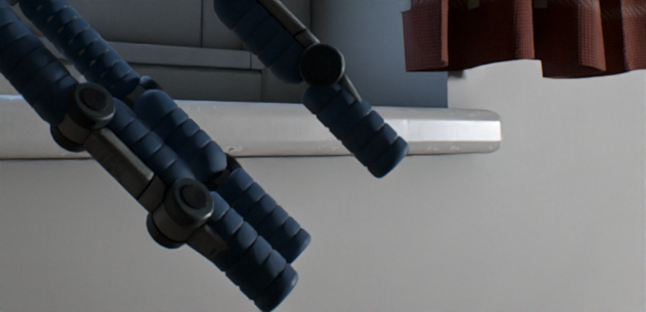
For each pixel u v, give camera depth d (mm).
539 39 574
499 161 644
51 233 448
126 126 277
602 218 706
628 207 727
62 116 273
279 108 505
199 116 472
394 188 583
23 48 277
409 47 540
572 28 556
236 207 329
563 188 682
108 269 464
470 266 616
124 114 279
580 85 707
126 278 469
